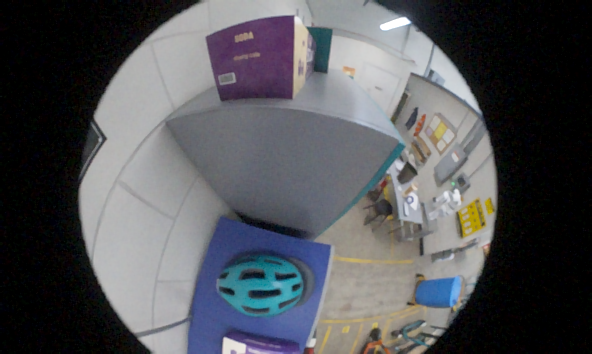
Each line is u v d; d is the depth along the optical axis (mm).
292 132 162
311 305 308
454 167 857
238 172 282
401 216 1163
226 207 545
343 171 200
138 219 145
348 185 227
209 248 398
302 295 317
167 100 149
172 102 165
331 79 272
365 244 1706
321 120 135
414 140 2088
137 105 84
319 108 136
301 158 201
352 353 712
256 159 229
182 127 180
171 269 233
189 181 304
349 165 184
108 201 67
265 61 105
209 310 273
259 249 408
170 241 244
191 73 167
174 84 142
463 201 677
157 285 165
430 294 688
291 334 249
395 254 1557
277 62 105
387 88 1749
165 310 156
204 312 264
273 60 103
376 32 1051
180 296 243
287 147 187
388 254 1577
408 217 1149
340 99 164
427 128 1527
